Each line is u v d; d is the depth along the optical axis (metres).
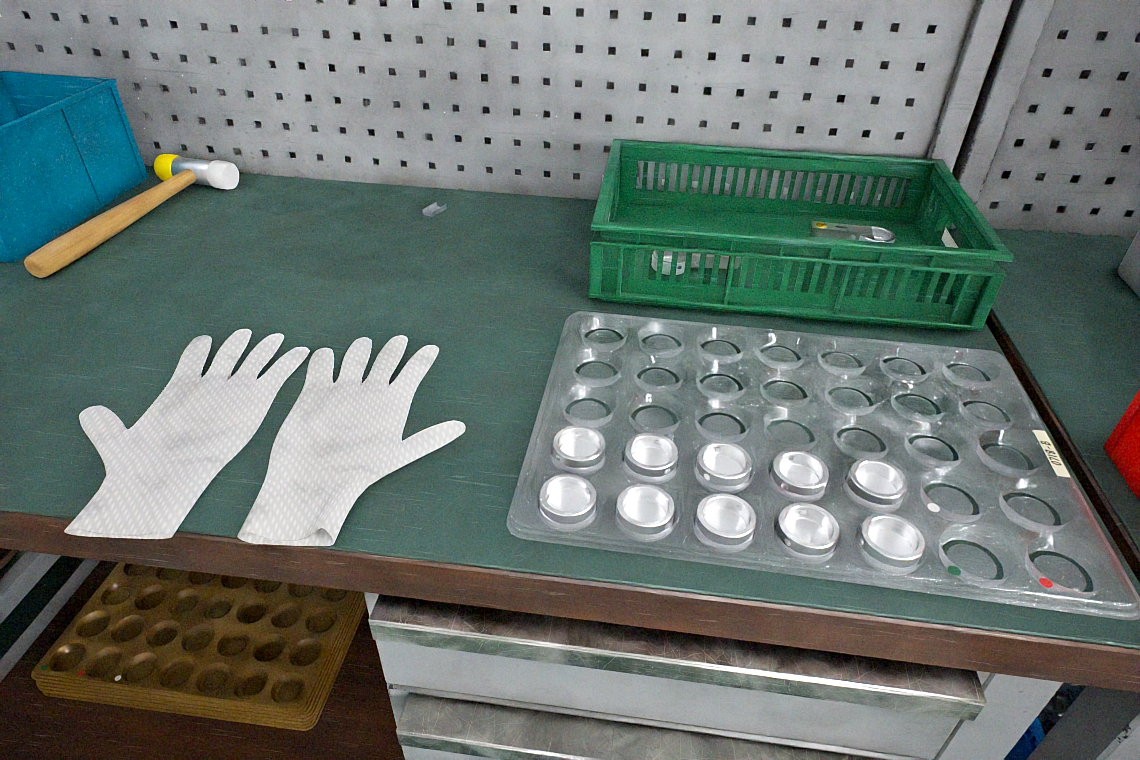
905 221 0.880
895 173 0.847
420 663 0.598
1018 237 0.887
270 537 0.488
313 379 0.626
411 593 0.507
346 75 0.896
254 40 0.885
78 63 0.932
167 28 0.891
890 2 0.775
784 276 0.701
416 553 0.487
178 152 0.988
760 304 0.722
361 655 1.116
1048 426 0.626
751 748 0.597
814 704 0.559
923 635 0.462
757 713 0.577
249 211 0.899
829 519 0.498
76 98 0.842
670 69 0.843
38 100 0.925
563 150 0.916
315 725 1.030
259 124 0.985
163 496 0.517
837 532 0.488
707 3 0.797
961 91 0.807
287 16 0.863
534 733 0.602
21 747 1.000
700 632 0.490
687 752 0.593
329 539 0.492
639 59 0.841
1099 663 0.455
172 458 0.547
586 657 0.501
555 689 0.595
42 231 0.816
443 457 0.561
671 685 0.569
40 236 0.814
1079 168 0.851
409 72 0.884
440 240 0.850
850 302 0.709
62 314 0.708
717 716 0.588
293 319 0.710
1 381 0.624
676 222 0.872
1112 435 0.577
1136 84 0.792
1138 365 0.678
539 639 0.500
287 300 0.737
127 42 0.908
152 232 0.849
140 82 0.936
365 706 1.053
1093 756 0.569
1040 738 0.876
